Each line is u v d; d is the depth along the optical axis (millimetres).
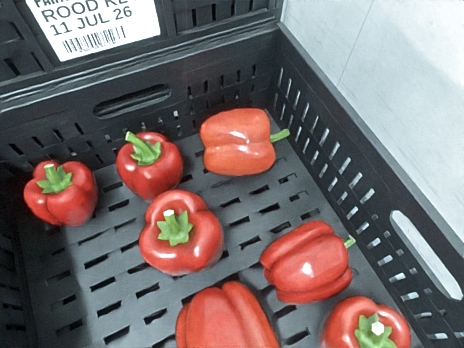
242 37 382
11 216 411
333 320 307
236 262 405
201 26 364
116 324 367
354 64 1089
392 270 367
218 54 384
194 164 470
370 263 407
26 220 422
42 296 378
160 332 364
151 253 317
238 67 417
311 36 1249
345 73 1148
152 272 395
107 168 462
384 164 311
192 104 436
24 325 344
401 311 382
